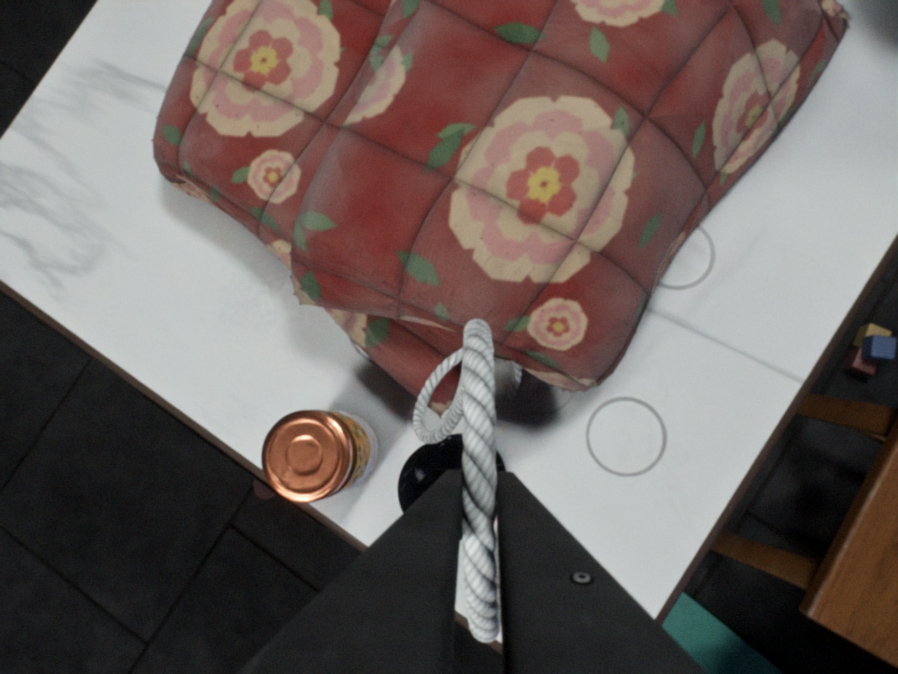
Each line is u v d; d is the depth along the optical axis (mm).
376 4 574
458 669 1273
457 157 503
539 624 98
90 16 689
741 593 1233
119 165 664
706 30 493
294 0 582
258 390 618
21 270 662
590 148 489
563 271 493
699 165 539
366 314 546
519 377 572
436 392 539
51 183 670
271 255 634
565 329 497
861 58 593
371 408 604
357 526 593
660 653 91
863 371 1221
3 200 674
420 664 89
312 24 578
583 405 583
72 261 656
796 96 564
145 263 647
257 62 576
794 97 563
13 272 662
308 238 517
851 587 832
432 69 522
